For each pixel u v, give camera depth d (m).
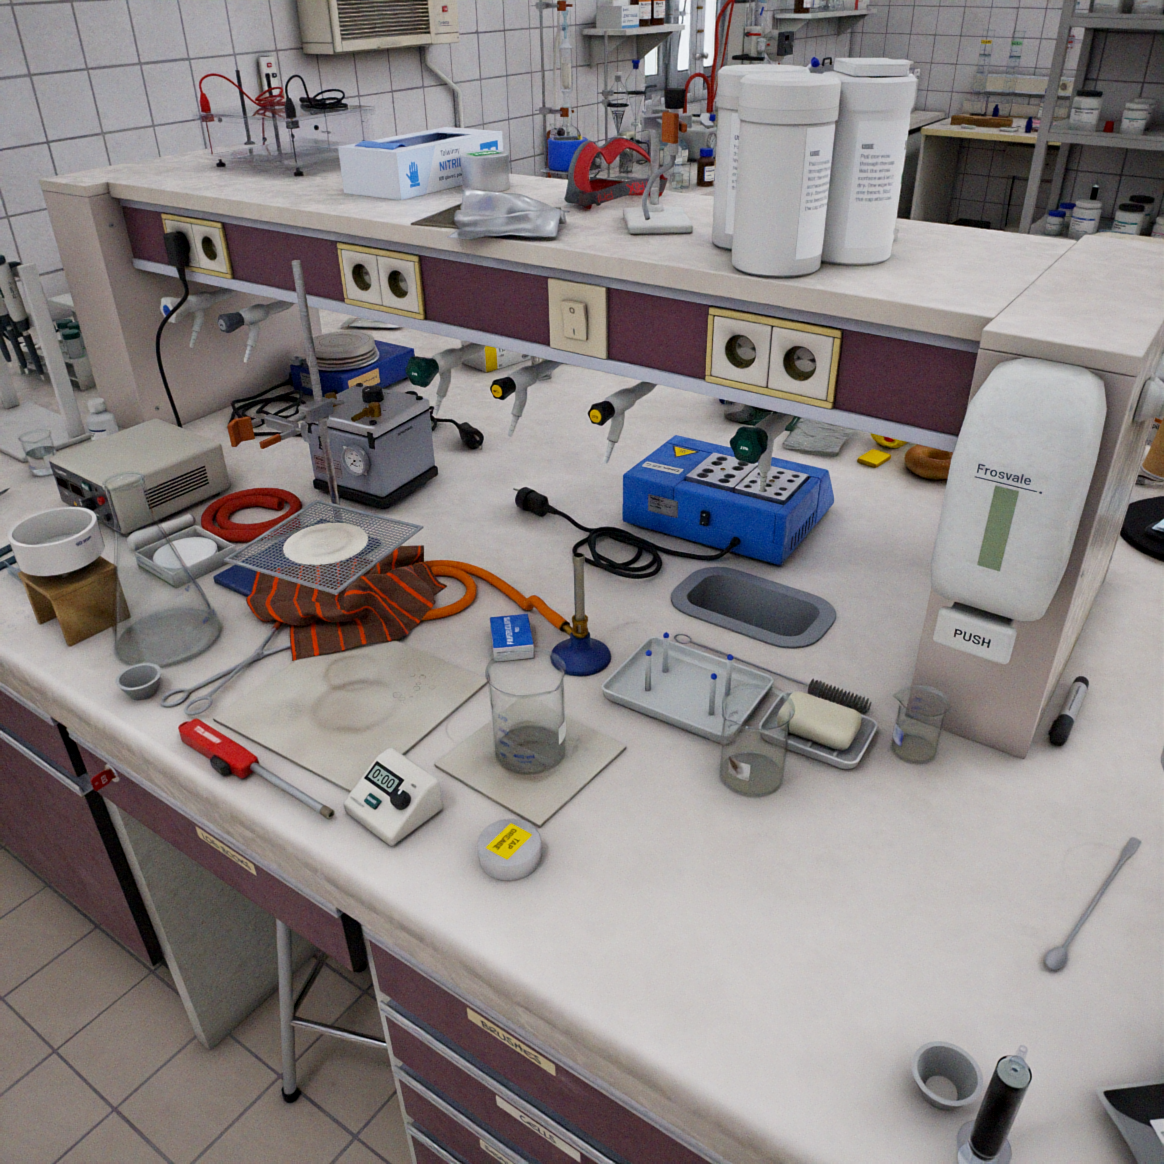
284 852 1.008
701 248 1.147
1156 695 1.148
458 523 1.534
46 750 1.420
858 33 5.912
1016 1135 0.716
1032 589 0.861
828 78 0.949
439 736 1.109
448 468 1.703
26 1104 1.659
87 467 1.517
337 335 2.006
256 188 1.530
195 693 1.181
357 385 1.629
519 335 1.277
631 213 1.261
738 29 4.490
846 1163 0.702
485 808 1.013
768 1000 0.818
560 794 1.021
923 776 1.041
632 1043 0.788
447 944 0.886
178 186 1.563
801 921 0.886
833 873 0.932
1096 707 1.132
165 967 1.895
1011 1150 0.707
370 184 1.441
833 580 1.376
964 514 0.866
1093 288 0.992
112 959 1.911
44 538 1.288
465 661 1.228
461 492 1.625
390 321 1.398
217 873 1.227
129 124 2.512
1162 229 3.089
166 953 1.618
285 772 1.062
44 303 1.697
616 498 1.598
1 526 1.551
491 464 1.714
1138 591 1.340
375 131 3.181
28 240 2.392
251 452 1.775
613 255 1.125
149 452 1.560
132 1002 1.830
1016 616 0.887
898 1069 0.763
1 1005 1.824
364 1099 1.666
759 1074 0.762
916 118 5.599
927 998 0.816
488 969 0.861
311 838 0.980
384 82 3.150
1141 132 3.025
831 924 0.882
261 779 1.053
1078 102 3.054
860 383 1.036
